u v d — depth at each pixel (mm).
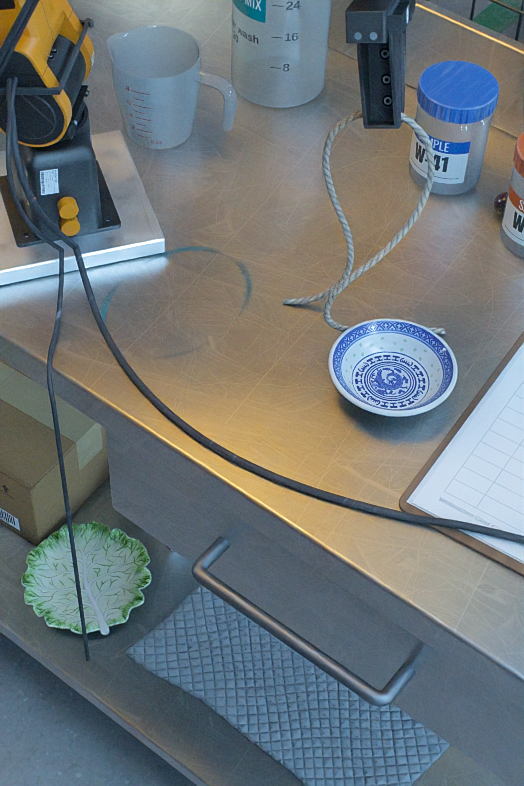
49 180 1097
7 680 1897
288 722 1593
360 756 1569
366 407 1023
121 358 1076
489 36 1229
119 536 1741
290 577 1057
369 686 1007
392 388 1062
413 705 1054
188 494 1083
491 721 992
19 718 1860
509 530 980
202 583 1065
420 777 1558
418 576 958
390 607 962
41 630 1670
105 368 1077
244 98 1306
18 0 1003
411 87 1324
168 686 1625
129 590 1695
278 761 1564
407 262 1165
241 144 1261
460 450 1026
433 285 1147
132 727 1592
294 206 1207
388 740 1583
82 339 1097
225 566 1117
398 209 1209
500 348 1102
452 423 1050
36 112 1053
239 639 1665
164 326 1108
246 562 1089
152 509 1141
